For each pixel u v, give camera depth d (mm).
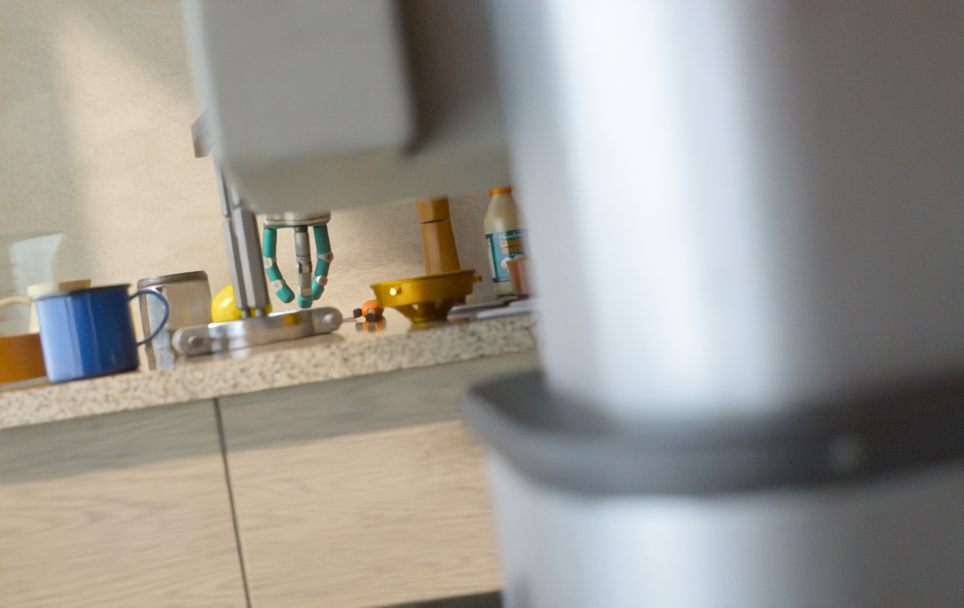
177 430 924
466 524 920
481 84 414
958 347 251
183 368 890
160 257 1603
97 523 930
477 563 921
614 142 262
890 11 247
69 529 931
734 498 223
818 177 245
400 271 1593
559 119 285
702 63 247
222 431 924
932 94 249
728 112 246
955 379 244
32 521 931
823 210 245
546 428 263
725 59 245
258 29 352
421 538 922
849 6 245
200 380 890
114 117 1595
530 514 277
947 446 223
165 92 1591
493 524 919
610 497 237
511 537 319
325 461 921
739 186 247
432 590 924
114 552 930
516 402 320
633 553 238
